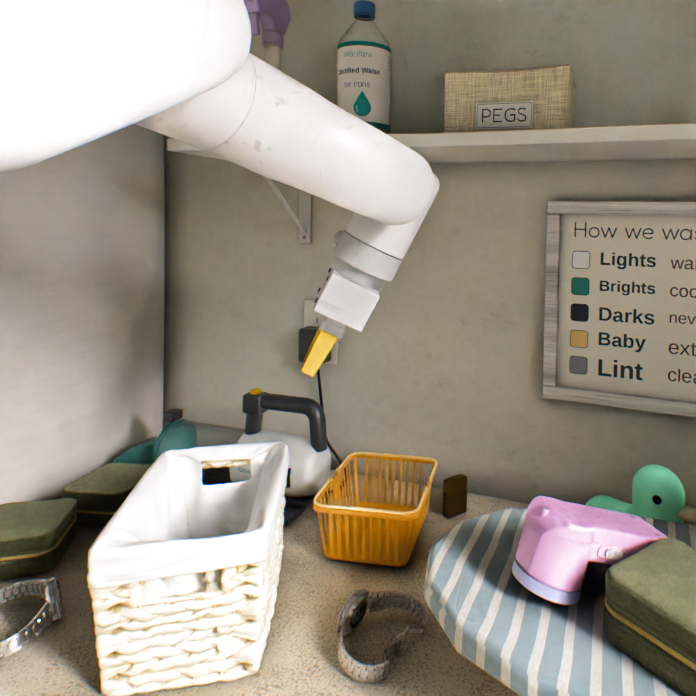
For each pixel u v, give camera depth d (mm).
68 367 967
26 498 915
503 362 954
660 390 871
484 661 474
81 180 976
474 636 485
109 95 283
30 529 753
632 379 883
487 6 943
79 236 976
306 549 799
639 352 878
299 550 796
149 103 304
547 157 851
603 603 528
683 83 857
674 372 864
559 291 912
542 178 924
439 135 745
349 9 1019
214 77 338
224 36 339
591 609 519
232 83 417
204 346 1140
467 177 963
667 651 440
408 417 1011
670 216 858
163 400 1174
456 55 962
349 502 876
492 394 962
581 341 904
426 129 983
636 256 875
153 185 1114
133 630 560
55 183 935
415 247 996
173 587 576
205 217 1129
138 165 1081
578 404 919
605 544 528
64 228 951
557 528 513
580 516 542
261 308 1097
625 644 467
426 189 557
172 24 309
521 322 943
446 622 510
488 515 671
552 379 910
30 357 909
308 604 690
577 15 900
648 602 455
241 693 568
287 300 1079
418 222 650
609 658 464
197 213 1135
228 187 1111
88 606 689
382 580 734
